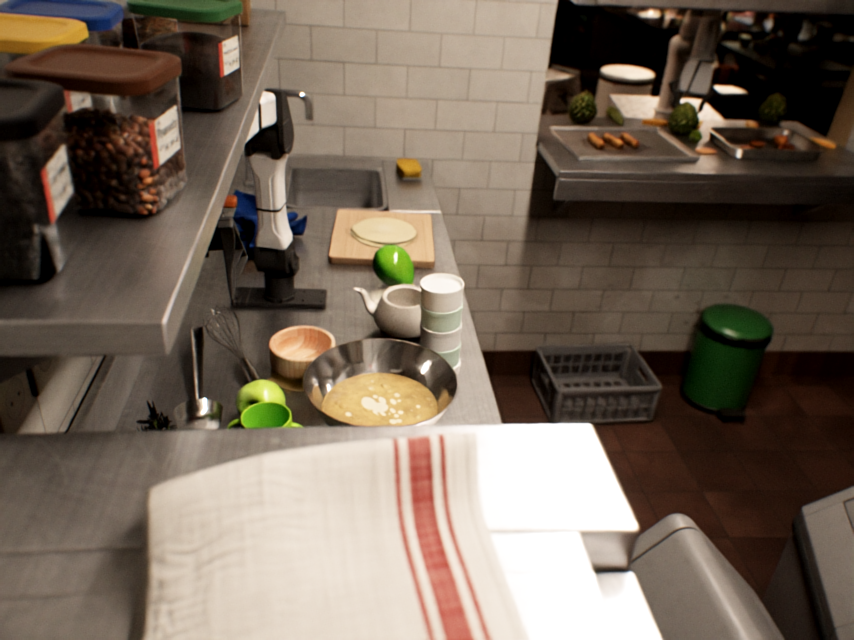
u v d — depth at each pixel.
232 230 1.059
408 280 1.674
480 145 2.511
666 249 2.799
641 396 2.740
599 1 2.113
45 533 0.454
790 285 2.943
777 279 2.922
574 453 0.548
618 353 3.018
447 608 0.418
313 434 0.546
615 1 2.118
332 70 2.336
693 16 2.714
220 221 1.055
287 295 1.596
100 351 0.541
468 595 0.426
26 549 0.444
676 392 3.002
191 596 0.404
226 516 0.427
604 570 0.507
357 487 0.462
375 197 2.430
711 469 2.615
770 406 2.967
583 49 6.813
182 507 0.426
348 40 2.295
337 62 2.325
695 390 2.896
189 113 0.969
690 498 2.482
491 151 2.526
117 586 0.425
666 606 1.135
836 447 2.776
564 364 2.970
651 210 2.707
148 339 0.540
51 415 1.043
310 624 0.402
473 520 0.470
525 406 2.848
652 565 1.191
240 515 0.429
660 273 2.851
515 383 2.974
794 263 2.891
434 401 1.269
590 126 2.642
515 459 0.537
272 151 1.389
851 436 2.840
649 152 2.467
